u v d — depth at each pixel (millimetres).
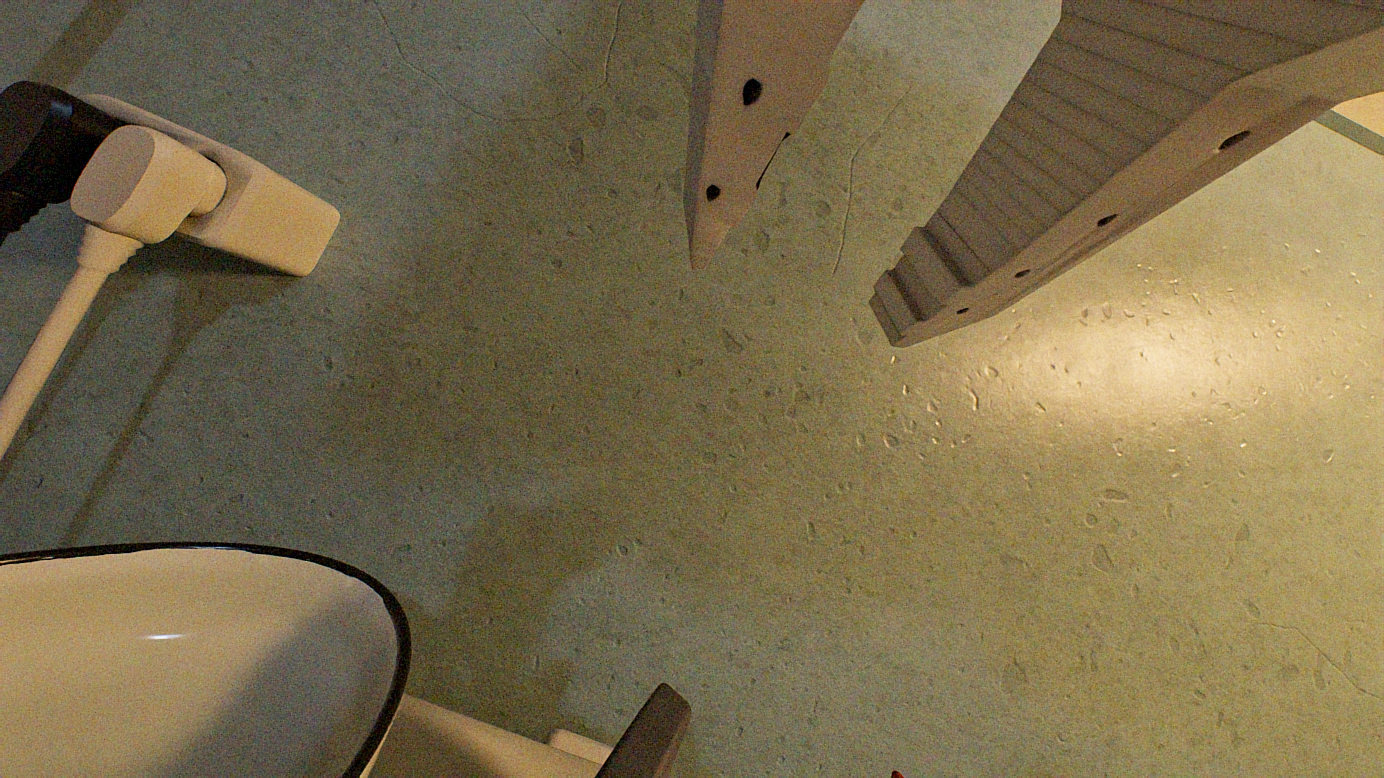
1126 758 244
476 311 228
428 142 233
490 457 223
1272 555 265
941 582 242
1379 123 303
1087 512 254
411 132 233
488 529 220
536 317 231
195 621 98
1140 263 273
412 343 223
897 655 236
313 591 108
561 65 244
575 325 233
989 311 62
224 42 226
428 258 228
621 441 230
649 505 229
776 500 236
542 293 232
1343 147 297
